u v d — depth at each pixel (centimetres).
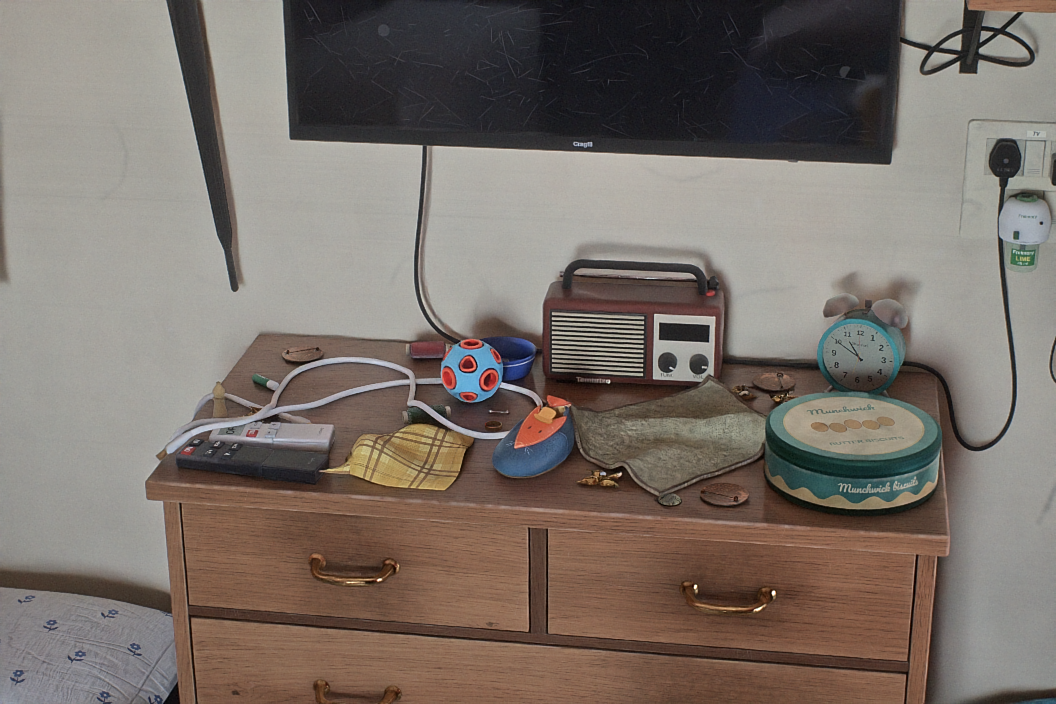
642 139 231.7
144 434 267.2
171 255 256.3
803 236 241.3
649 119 230.7
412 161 245.9
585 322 236.8
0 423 270.3
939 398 246.4
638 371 238.3
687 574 212.4
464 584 217.4
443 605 218.9
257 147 248.6
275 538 219.1
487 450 223.2
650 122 230.8
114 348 262.9
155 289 258.5
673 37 226.5
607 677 218.9
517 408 234.1
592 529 209.4
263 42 243.2
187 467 218.8
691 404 233.8
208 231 254.1
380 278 252.7
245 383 241.6
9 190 256.5
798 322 245.7
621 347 237.4
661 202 242.6
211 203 247.5
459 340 251.0
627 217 244.1
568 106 231.7
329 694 225.9
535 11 228.0
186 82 241.5
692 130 230.3
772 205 240.5
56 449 270.4
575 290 239.5
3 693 242.1
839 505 206.9
